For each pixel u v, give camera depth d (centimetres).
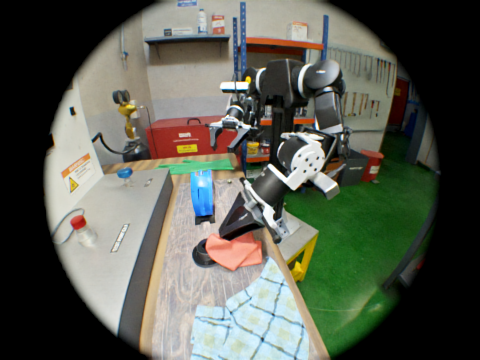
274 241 23.0
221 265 31.4
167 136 136.1
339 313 92.3
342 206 185.2
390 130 538.4
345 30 164.4
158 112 172.3
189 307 24.6
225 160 75.5
